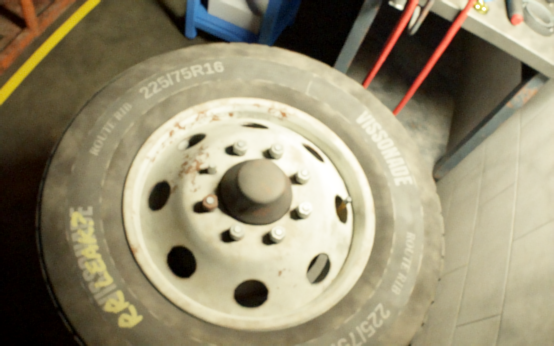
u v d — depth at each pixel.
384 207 0.766
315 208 0.707
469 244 1.228
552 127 1.021
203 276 0.656
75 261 0.595
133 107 0.738
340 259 0.744
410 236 0.737
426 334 1.220
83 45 1.741
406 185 0.786
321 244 0.703
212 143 0.724
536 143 1.076
